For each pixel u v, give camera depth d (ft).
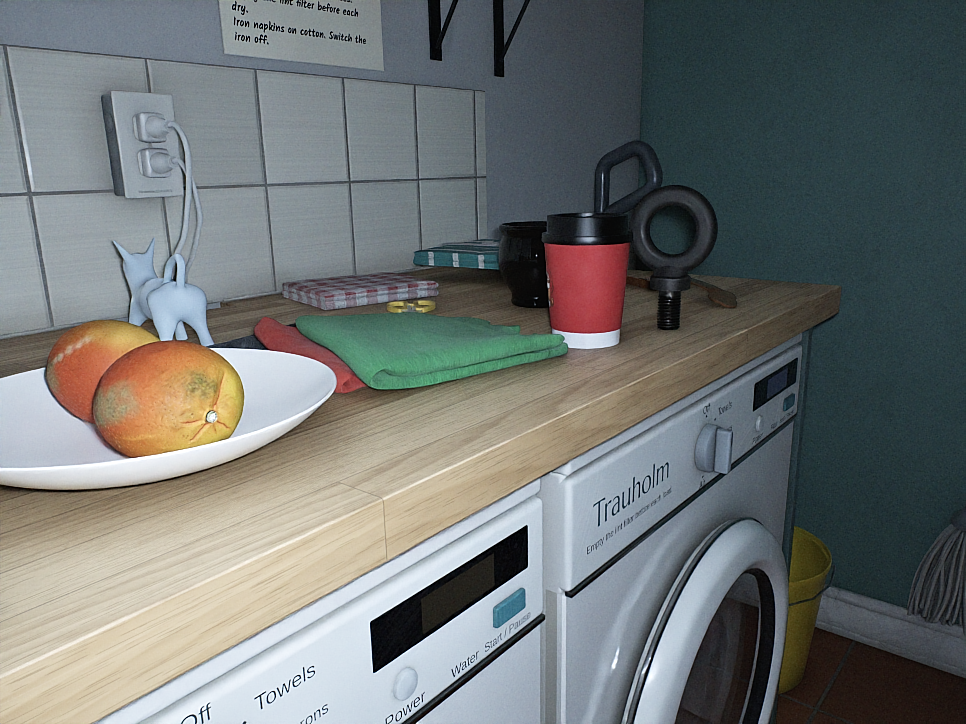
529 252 2.935
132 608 1.006
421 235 4.233
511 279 3.015
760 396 3.102
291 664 1.352
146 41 2.943
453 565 1.677
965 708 4.996
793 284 3.511
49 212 2.739
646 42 5.812
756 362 3.035
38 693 0.912
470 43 4.351
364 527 1.300
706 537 2.844
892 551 5.468
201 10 3.095
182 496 1.349
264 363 1.848
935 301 4.958
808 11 5.065
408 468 1.455
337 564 1.263
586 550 2.147
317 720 1.423
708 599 2.633
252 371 1.841
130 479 1.243
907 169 4.899
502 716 1.955
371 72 3.824
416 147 4.103
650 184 4.517
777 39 5.222
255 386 1.795
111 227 2.917
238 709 1.276
